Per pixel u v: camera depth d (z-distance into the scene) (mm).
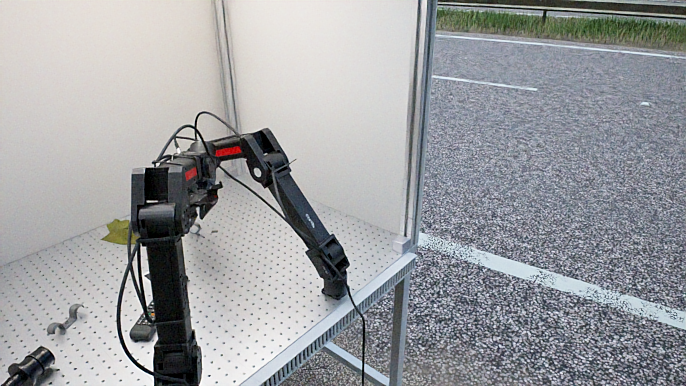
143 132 1470
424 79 1105
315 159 1515
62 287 1168
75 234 1392
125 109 1401
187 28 1481
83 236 1394
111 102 1361
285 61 1441
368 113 1296
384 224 1413
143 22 1364
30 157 1231
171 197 752
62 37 1206
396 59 1171
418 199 1271
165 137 1536
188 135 1604
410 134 1180
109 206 1452
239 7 1492
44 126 1236
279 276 1210
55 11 1174
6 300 1120
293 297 1133
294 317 1068
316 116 1439
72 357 955
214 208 1552
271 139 1107
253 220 1477
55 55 1206
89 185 1382
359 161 1387
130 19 1331
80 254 1305
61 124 1269
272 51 1464
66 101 1262
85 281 1191
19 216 1252
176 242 761
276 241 1364
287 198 1052
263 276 1210
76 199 1363
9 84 1142
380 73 1220
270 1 1390
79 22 1227
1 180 1191
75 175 1341
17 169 1214
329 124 1414
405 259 1281
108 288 1165
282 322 1054
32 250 1305
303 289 1161
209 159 996
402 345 1524
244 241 1365
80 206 1379
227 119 1698
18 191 1232
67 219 1359
